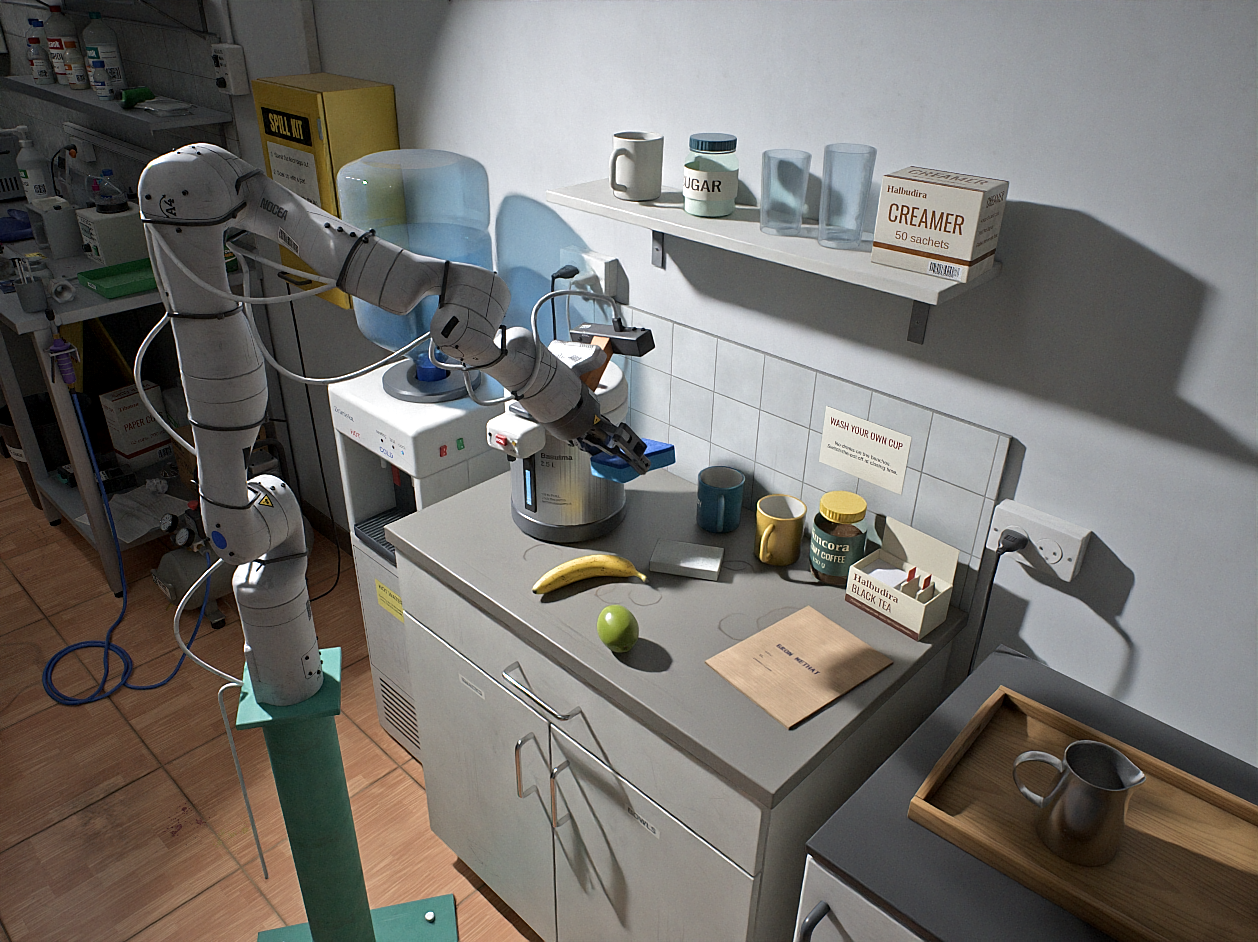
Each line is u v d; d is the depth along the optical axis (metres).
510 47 1.727
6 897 1.949
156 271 1.002
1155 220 1.085
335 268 1.012
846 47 1.274
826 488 1.548
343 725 2.384
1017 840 1.057
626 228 1.679
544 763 1.528
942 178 1.150
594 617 1.418
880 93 1.263
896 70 1.237
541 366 1.101
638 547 1.582
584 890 1.585
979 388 1.310
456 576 1.507
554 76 1.675
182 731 2.360
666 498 1.722
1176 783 1.124
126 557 3.012
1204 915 0.978
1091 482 1.244
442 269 1.033
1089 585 1.296
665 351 1.700
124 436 3.058
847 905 1.049
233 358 1.068
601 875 1.523
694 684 1.293
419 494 1.794
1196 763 1.171
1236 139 1.004
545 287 1.894
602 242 1.735
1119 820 1.004
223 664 2.577
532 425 1.458
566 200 1.515
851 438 1.477
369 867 2.022
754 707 1.256
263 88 2.041
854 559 1.466
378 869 2.018
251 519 1.171
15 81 3.051
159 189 0.959
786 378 1.527
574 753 1.447
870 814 1.097
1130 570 1.248
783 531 1.501
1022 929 0.971
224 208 0.986
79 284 2.631
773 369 1.540
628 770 1.354
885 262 1.202
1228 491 1.130
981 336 1.281
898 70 1.235
